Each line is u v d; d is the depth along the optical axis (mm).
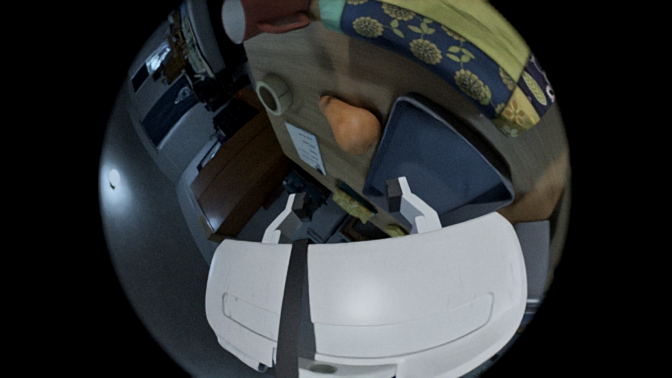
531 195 63
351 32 79
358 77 162
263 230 2167
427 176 207
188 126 2278
